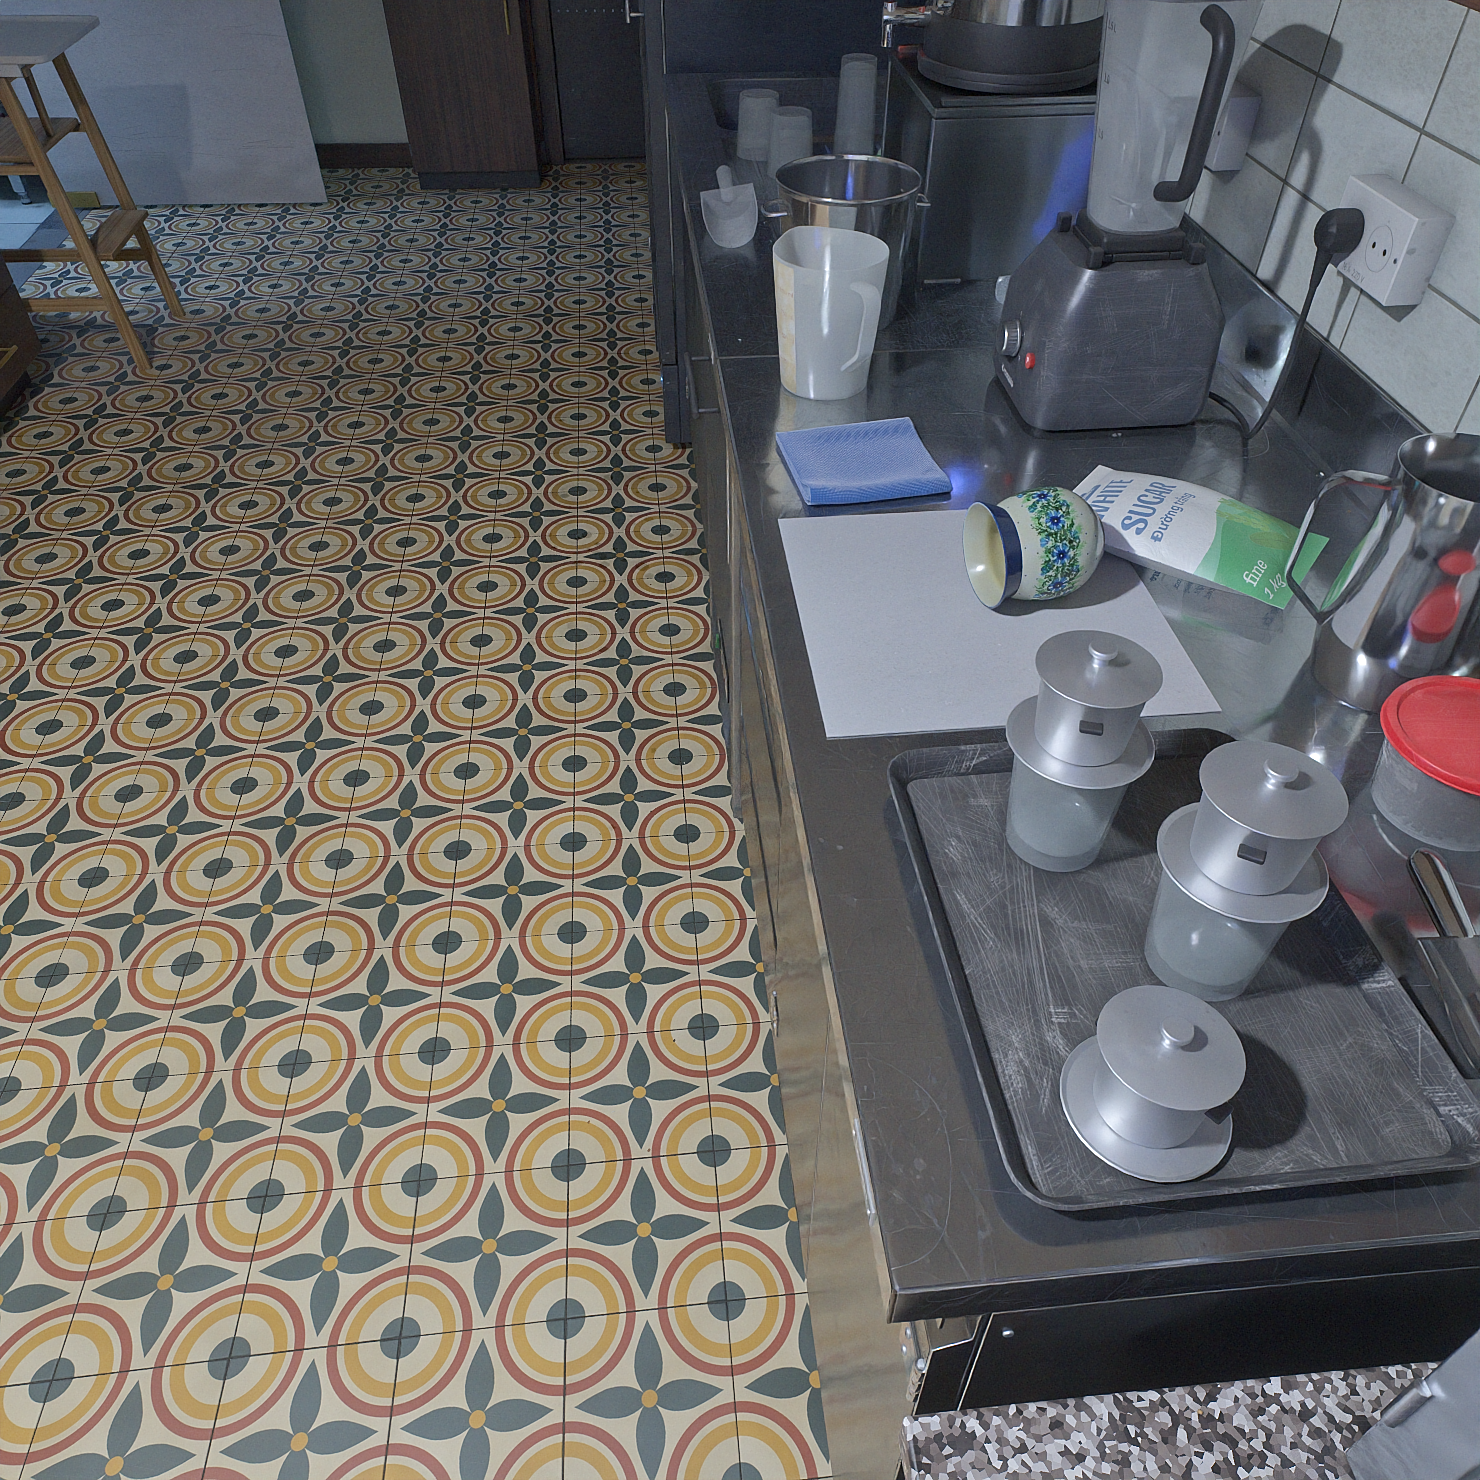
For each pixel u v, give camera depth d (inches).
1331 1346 27.53
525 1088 65.55
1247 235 52.38
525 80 168.99
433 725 88.25
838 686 36.68
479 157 175.14
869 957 28.94
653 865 77.96
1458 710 31.80
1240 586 39.34
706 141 79.92
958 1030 27.39
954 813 32.50
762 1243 59.17
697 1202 60.73
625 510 111.46
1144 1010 24.64
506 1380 54.42
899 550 42.49
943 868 30.99
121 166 167.56
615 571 103.79
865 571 41.46
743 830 80.40
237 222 168.11
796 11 93.08
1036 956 28.87
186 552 105.43
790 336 49.91
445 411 126.13
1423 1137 25.41
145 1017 68.92
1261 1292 24.89
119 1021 68.72
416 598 100.45
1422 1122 25.67
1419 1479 20.23
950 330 57.11
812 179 56.87
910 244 65.76
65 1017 68.91
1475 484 34.41
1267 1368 28.17
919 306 59.27
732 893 76.20
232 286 150.83
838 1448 43.93
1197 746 34.18
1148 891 30.46
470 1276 57.89
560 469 117.14
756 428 49.51
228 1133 63.49
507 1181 61.51
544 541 107.31
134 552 105.24
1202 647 38.40
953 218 59.59
